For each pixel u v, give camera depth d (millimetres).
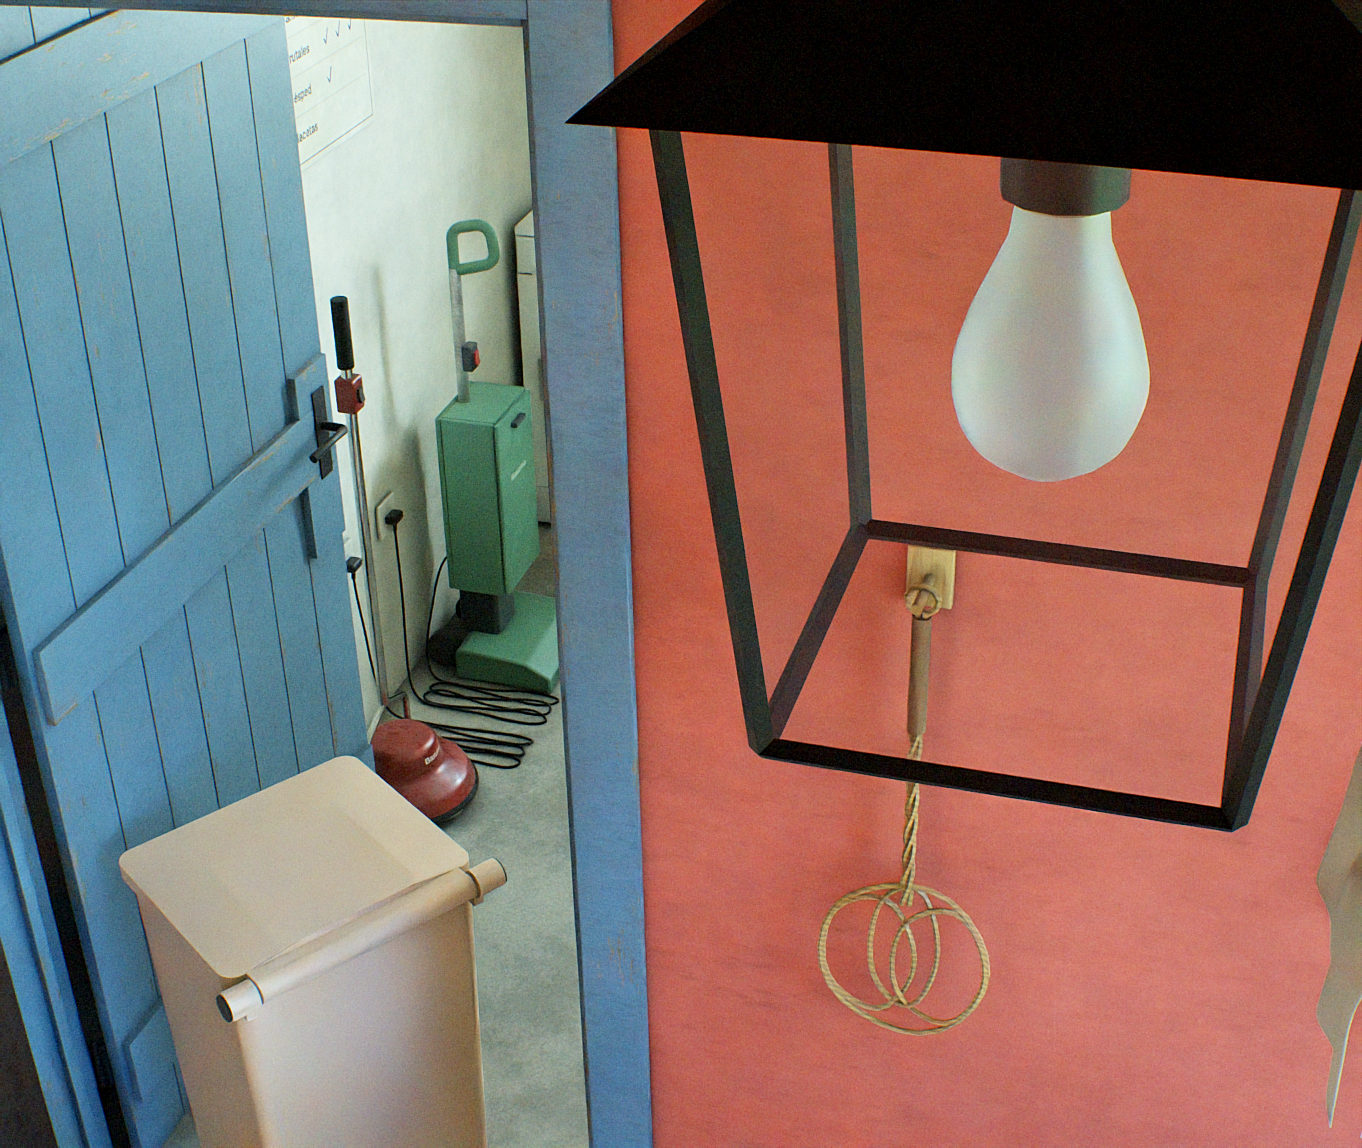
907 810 2149
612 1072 2554
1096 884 2188
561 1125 3392
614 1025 2509
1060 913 2223
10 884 2874
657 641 2205
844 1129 2498
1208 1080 2280
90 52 2673
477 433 4323
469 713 4504
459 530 4468
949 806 2196
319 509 3541
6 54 2523
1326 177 406
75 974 3363
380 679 4060
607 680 2236
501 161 4784
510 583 4516
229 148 3090
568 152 1927
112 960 3113
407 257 4327
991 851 2209
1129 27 432
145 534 3031
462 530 4465
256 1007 2732
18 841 2861
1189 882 2149
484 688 4584
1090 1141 2383
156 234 2932
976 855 2218
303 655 3600
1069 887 2201
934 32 442
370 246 4136
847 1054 2431
